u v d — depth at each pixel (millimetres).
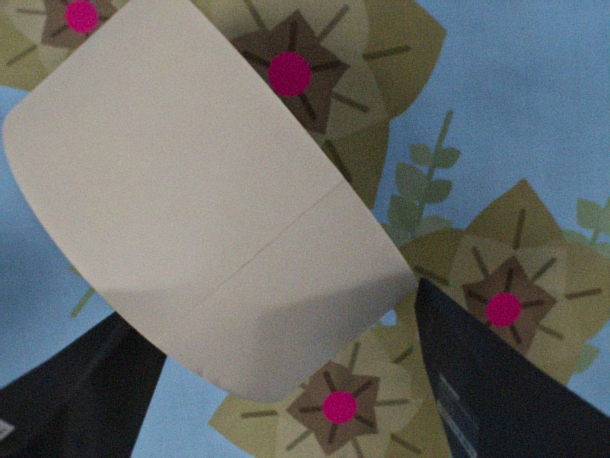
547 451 64
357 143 187
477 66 185
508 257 197
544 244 197
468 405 86
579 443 64
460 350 89
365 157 188
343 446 206
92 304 191
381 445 207
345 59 182
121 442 89
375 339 199
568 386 207
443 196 192
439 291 106
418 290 114
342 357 200
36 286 189
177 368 197
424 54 183
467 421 87
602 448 63
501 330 201
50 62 177
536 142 190
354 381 202
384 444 207
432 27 182
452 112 187
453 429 94
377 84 184
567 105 189
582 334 204
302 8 178
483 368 81
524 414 69
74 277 189
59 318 191
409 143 188
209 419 201
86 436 76
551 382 76
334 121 185
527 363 81
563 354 205
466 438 88
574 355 205
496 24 183
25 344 192
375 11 180
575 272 199
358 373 201
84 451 76
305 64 181
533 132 190
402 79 184
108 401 83
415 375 203
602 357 206
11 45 175
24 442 62
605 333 204
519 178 192
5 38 175
